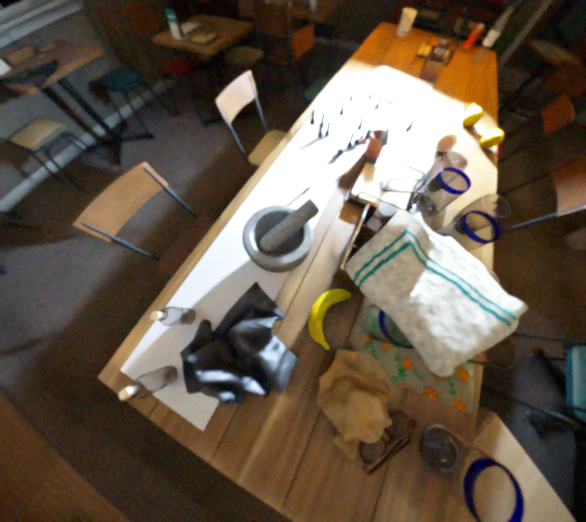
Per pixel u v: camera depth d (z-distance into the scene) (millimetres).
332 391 316
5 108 1315
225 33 1314
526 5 1727
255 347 295
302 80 2239
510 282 1364
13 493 867
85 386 1080
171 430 306
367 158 559
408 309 253
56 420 1008
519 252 1464
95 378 1098
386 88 703
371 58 823
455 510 267
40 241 1459
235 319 353
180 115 2104
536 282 1366
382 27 985
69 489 892
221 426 309
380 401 261
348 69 775
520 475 563
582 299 1315
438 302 255
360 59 816
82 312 1248
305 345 360
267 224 375
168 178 1723
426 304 252
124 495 894
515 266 1416
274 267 316
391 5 2227
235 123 2045
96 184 1695
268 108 2160
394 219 288
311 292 400
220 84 1687
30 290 1301
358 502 273
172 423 309
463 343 237
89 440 979
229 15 2326
